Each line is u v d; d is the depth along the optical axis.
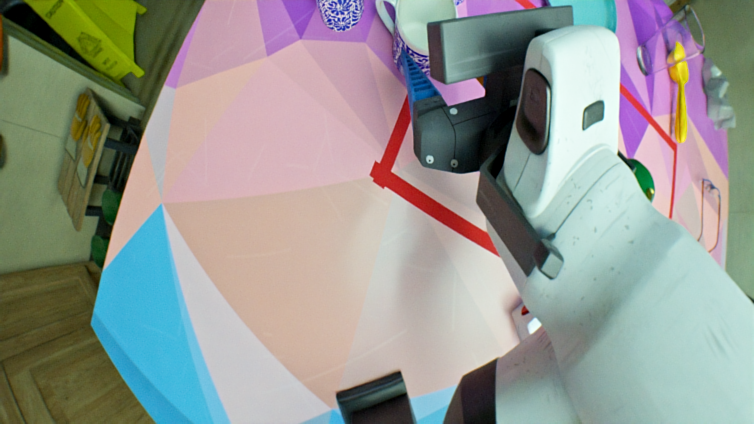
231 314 0.307
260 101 0.387
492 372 0.130
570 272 0.085
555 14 0.159
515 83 0.167
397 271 0.334
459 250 0.341
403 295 0.325
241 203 0.349
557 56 0.096
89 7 0.843
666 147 0.375
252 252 0.333
